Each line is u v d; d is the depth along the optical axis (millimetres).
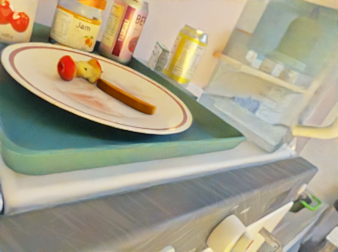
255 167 349
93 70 315
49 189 164
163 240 189
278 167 388
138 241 165
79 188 178
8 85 247
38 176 169
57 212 153
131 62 520
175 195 217
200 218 213
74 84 302
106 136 239
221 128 378
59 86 279
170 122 298
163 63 592
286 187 373
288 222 1167
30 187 158
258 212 347
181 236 208
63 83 291
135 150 203
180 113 338
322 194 2570
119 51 471
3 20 329
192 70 536
